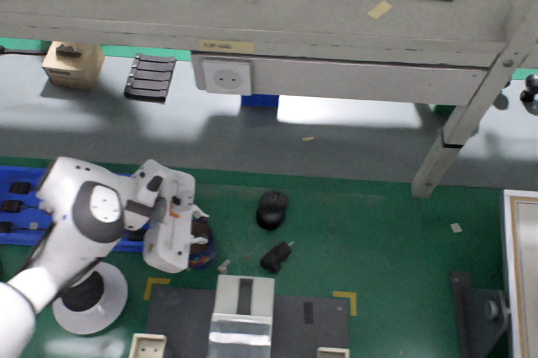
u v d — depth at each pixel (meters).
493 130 1.264
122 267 1.070
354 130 1.261
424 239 1.110
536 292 0.880
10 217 1.120
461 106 0.879
